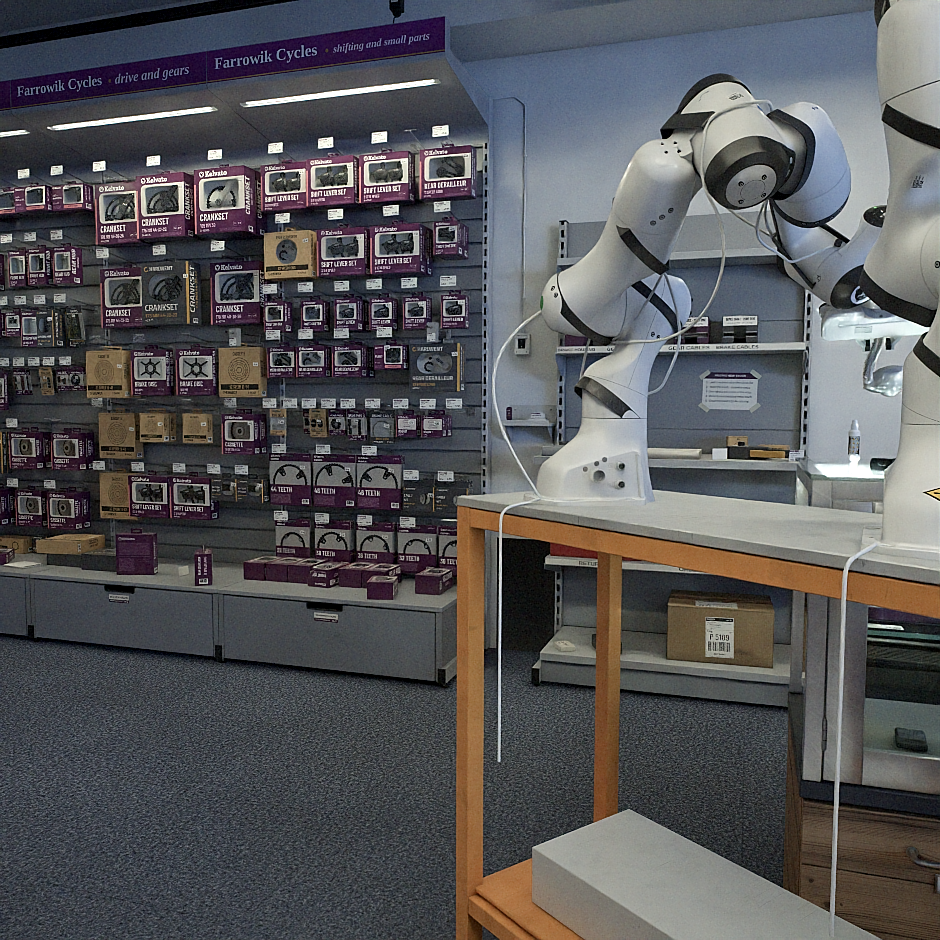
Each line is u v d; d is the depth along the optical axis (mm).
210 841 2129
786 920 1278
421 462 3818
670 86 3443
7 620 3932
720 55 3376
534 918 1449
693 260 3269
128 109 3615
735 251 3185
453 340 3728
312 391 3963
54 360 4417
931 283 979
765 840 2145
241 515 4129
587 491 1387
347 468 3780
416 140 3718
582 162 3573
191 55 3415
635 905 1315
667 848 1485
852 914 1428
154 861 2034
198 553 3640
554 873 1443
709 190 1168
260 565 3738
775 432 3378
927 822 1381
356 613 3368
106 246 4178
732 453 3118
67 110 3652
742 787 2444
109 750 2687
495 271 3723
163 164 4126
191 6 3178
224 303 3952
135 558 3849
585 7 3186
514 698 3181
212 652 3592
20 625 3910
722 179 1133
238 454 3900
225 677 3413
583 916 1388
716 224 3393
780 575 990
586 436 1421
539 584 3758
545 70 3595
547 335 3670
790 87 3305
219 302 3960
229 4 3128
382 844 2118
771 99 3329
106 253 3986
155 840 2133
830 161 1192
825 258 1428
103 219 4113
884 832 1403
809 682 1425
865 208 3252
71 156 4134
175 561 4195
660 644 3410
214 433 4145
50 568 4002
